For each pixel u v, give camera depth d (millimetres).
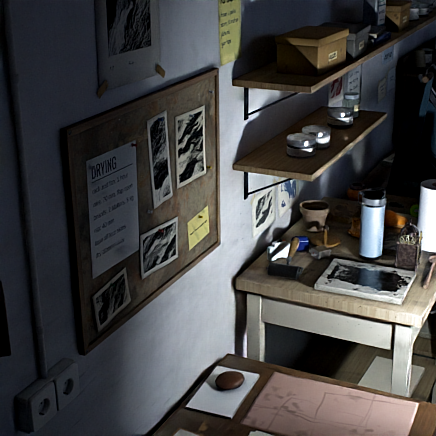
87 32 1790
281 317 2717
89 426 2049
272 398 2470
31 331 1771
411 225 2713
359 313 2538
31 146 1675
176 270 2321
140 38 1984
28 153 1670
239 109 2577
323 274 2680
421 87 4283
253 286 2680
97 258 1936
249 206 2772
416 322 2462
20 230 1684
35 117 1673
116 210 1980
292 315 2695
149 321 2251
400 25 3311
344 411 2406
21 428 1775
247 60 2576
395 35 3234
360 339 2610
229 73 2471
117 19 1882
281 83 2424
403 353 2545
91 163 1853
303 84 2409
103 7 1826
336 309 2570
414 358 3436
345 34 2644
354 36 2723
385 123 4266
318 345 3543
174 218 2254
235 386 2492
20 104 1624
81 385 1986
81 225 1857
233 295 2763
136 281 2123
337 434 2304
